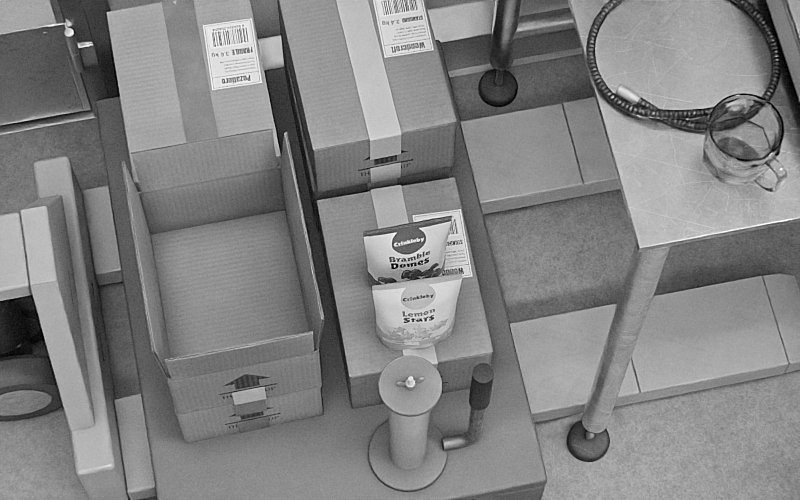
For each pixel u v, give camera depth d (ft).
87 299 9.453
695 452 9.860
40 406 9.782
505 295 10.227
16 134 10.642
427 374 8.414
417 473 9.275
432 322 8.804
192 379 8.516
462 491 9.272
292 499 9.259
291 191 8.607
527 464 9.327
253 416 9.210
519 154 10.264
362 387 9.157
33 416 9.909
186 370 8.350
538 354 9.790
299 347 8.365
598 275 10.273
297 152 10.037
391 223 9.321
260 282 9.183
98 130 10.650
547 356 9.786
